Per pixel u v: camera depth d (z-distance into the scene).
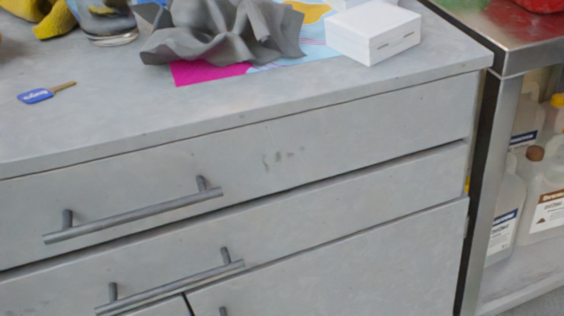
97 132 0.473
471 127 0.709
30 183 0.457
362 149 0.614
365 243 0.732
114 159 0.478
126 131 0.475
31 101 0.508
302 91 0.539
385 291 0.837
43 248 0.503
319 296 0.760
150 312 0.621
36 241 0.495
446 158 0.698
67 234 0.463
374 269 0.783
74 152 0.456
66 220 0.476
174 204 0.496
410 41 0.621
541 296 1.376
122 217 0.479
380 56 0.591
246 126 0.521
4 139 0.461
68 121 0.487
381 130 0.609
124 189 0.502
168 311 0.634
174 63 0.584
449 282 0.917
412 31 0.615
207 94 0.531
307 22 0.684
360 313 0.843
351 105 0.565
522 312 1.334
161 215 0.541
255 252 0.640
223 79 0.557
